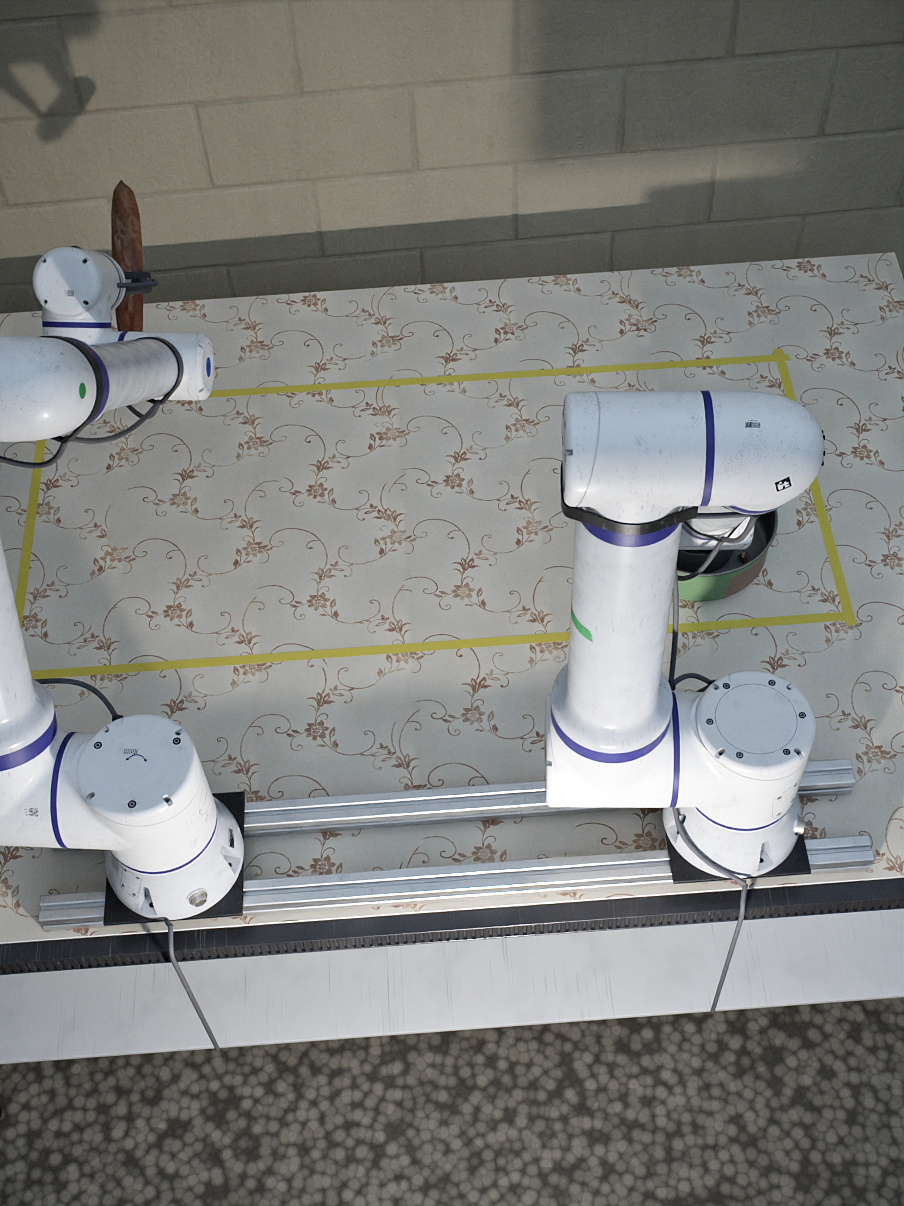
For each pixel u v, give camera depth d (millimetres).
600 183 3047
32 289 3142
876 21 2796
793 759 1968
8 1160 2909
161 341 2183
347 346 2867
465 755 2361
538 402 2772
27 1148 2920
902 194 3148
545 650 2466
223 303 2943
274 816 2266
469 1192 2849
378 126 2885
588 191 3062
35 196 2944
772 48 2823
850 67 2874
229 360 2856
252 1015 2814
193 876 2126
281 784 2342
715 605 2506
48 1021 2820
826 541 2573
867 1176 2843
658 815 2292
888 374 2784
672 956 2854
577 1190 2845
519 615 2507
